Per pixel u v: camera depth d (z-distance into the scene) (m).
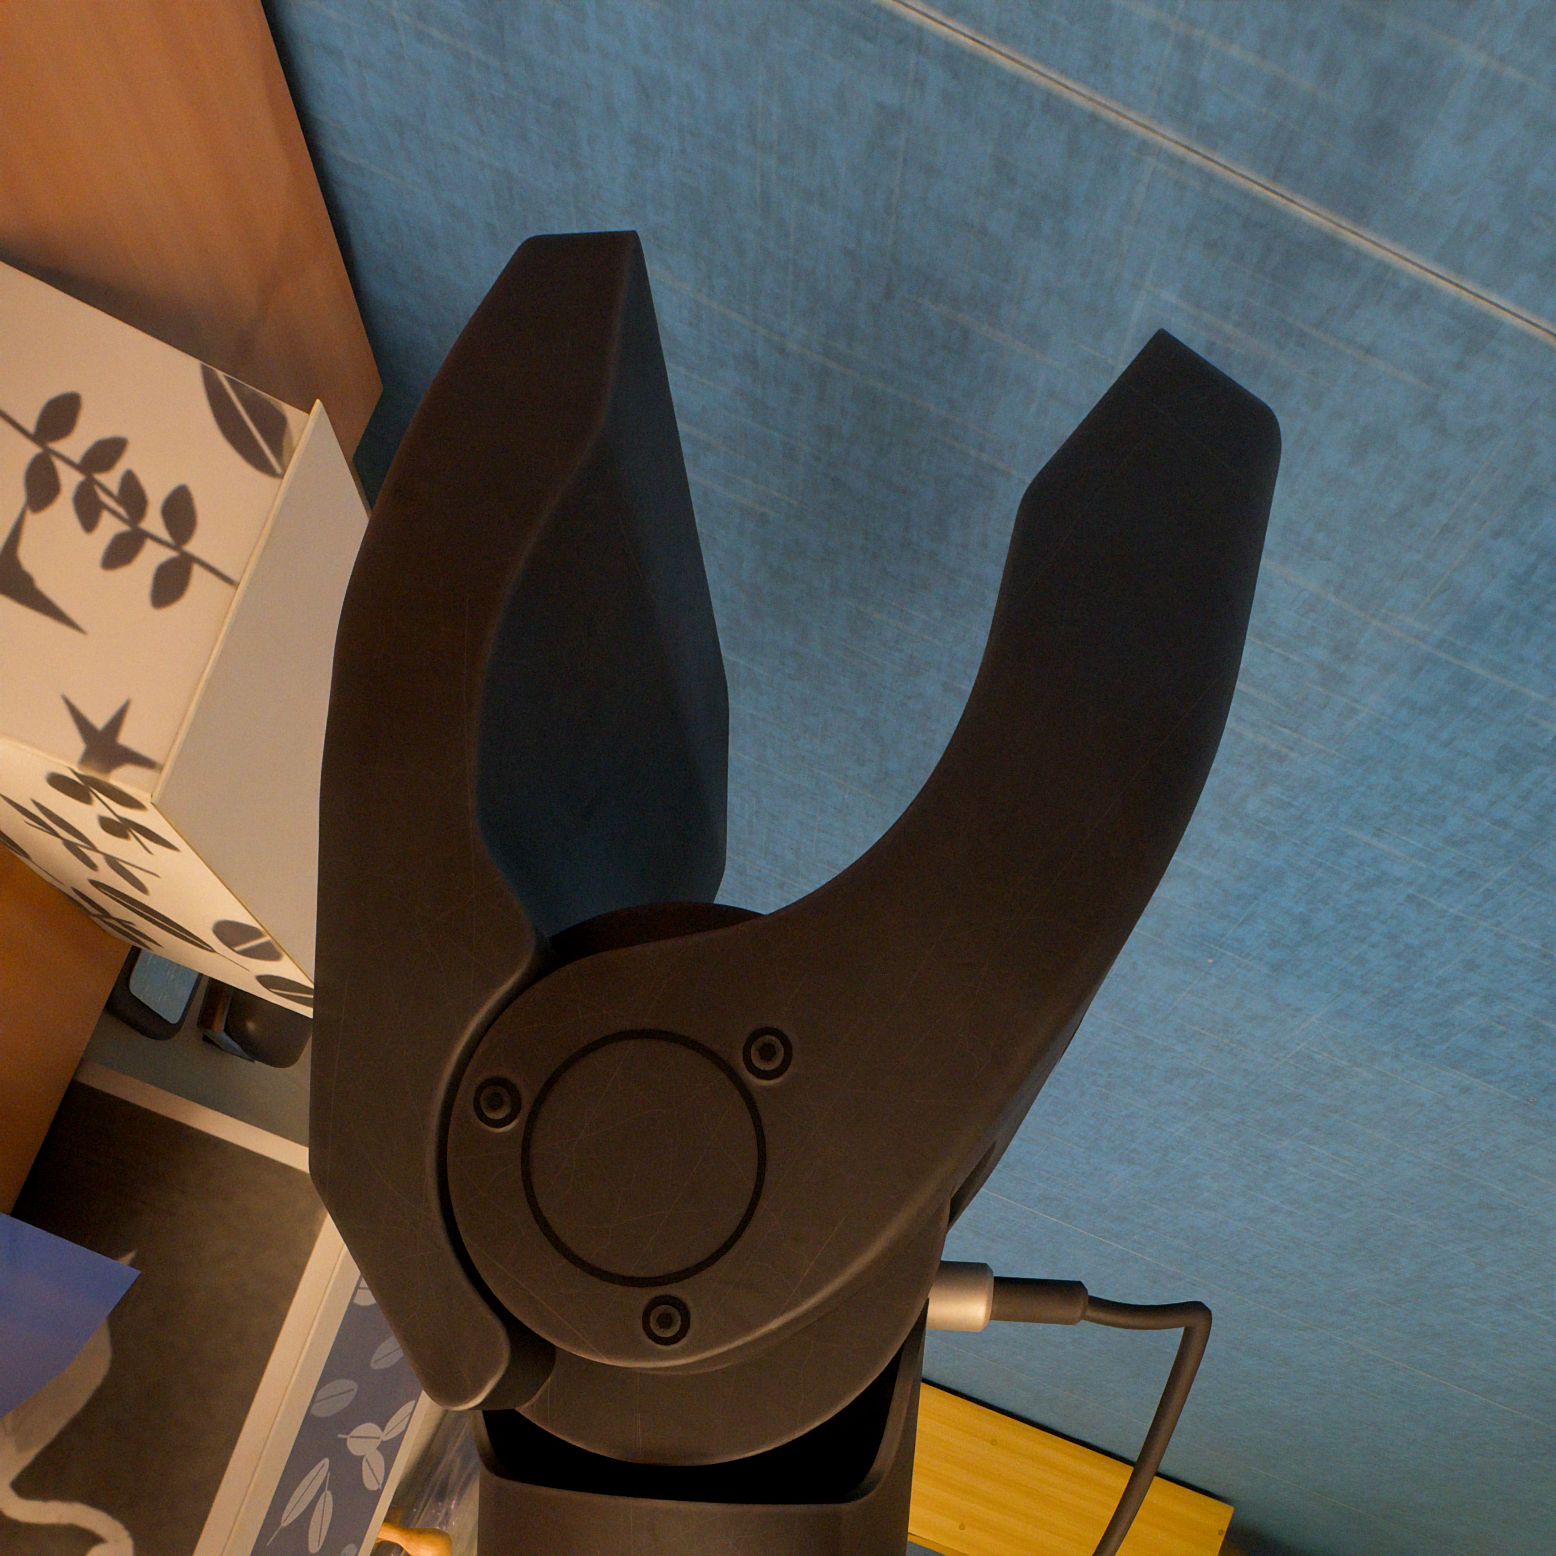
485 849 0.082
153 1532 0.276
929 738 0.348
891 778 0.373
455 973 0.083
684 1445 0.098
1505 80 0.169
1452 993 0.372
